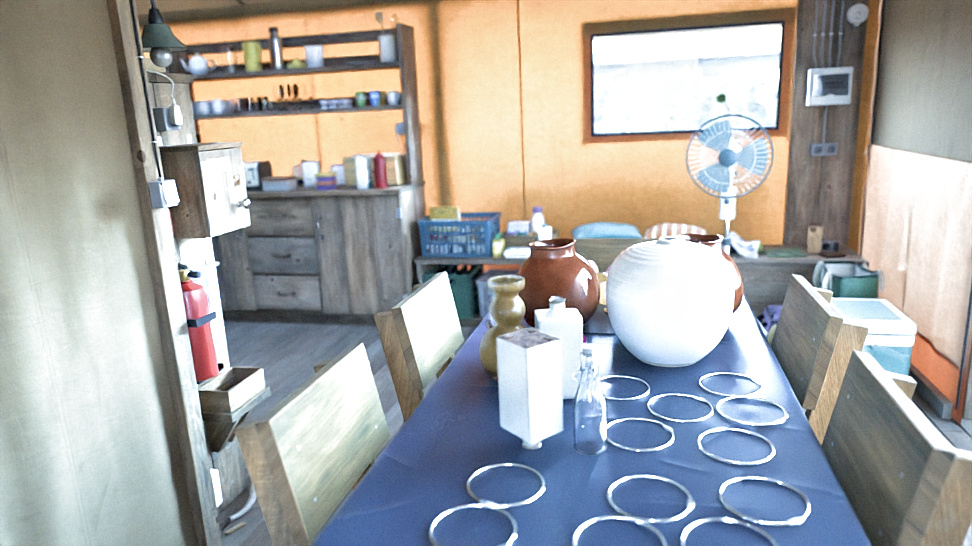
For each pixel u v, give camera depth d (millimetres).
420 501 1015
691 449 1128
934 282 3016
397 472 1097
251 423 1146
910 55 3248
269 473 1143
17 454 1483
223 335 2375
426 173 4567
